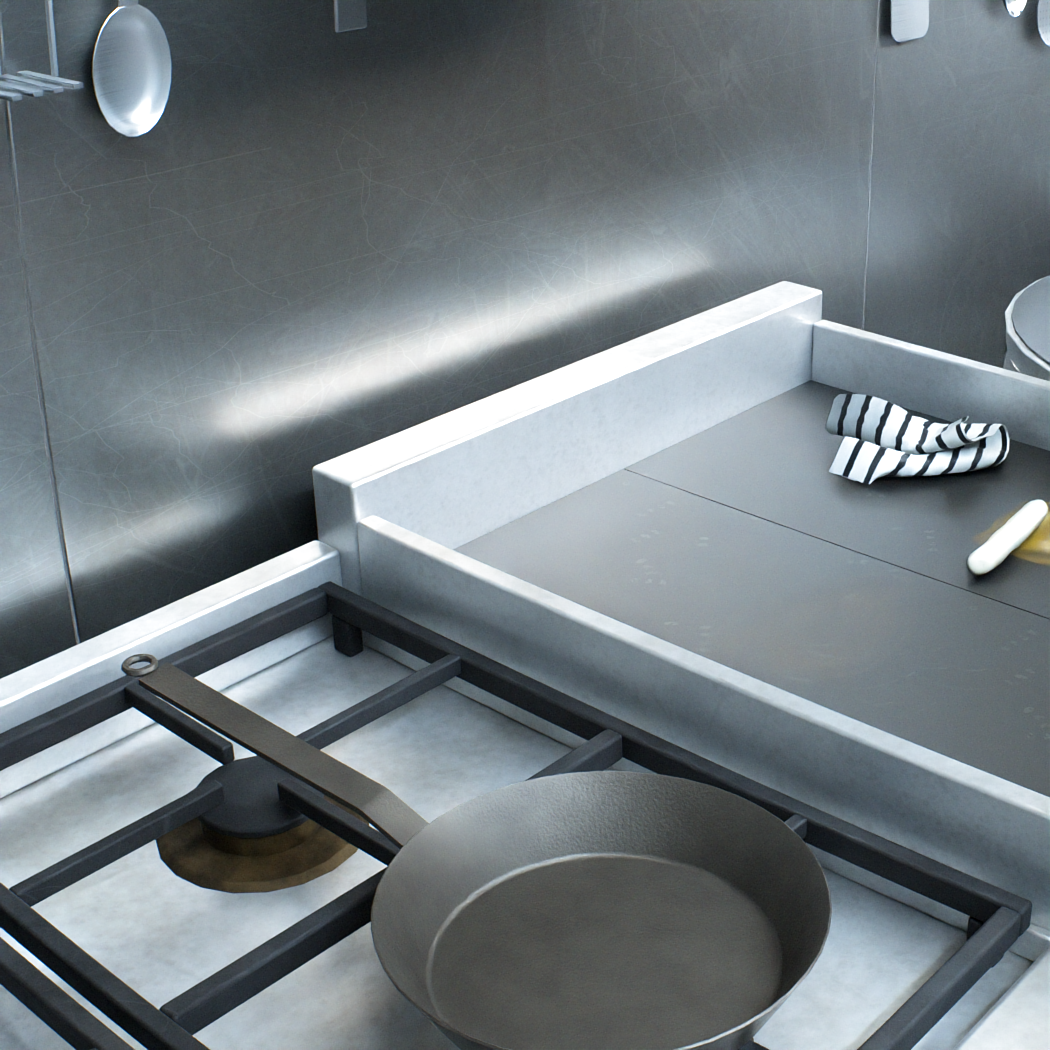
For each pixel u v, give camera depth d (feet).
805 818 3.337
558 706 3.674
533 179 4.765
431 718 3.871
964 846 3.244
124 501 3.835
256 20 3.834
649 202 5.221
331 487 4.085
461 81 4.439
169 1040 2.611
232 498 4.114
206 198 3.840
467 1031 2.691
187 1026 2.692
